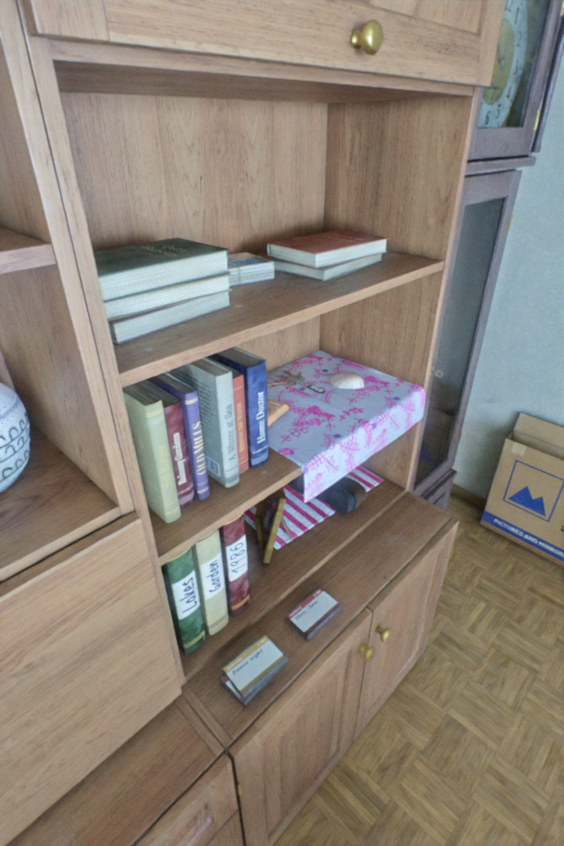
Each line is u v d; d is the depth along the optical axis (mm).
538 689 1549
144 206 837
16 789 637
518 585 1905
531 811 1269
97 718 704
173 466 750
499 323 1893
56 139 407
